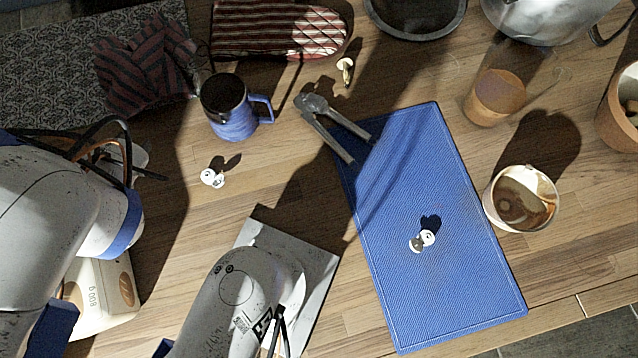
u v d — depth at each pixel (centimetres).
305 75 72.5
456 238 61.9
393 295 58.9
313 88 71.6
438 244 61.5
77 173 20.9
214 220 63.0
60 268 20.3
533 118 69.6
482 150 67.4
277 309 34.2
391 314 57.9
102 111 69.7
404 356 56.2
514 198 63.2
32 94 70.8
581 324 141.9
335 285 59.5
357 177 65.4
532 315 58.2
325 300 58.8
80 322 47.1
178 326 57.4
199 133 68.3
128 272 56.9
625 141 61.9
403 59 73.9
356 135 66.9
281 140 67.9
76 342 56.6
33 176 18.3
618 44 75.2
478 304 58.5
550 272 60.3
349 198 64.1
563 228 62.7
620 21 77.2
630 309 143.7
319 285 57.8
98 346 56.5
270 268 33.0
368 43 75.1
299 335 55.4
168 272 60.1
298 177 65.6
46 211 18.5
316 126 66.4
